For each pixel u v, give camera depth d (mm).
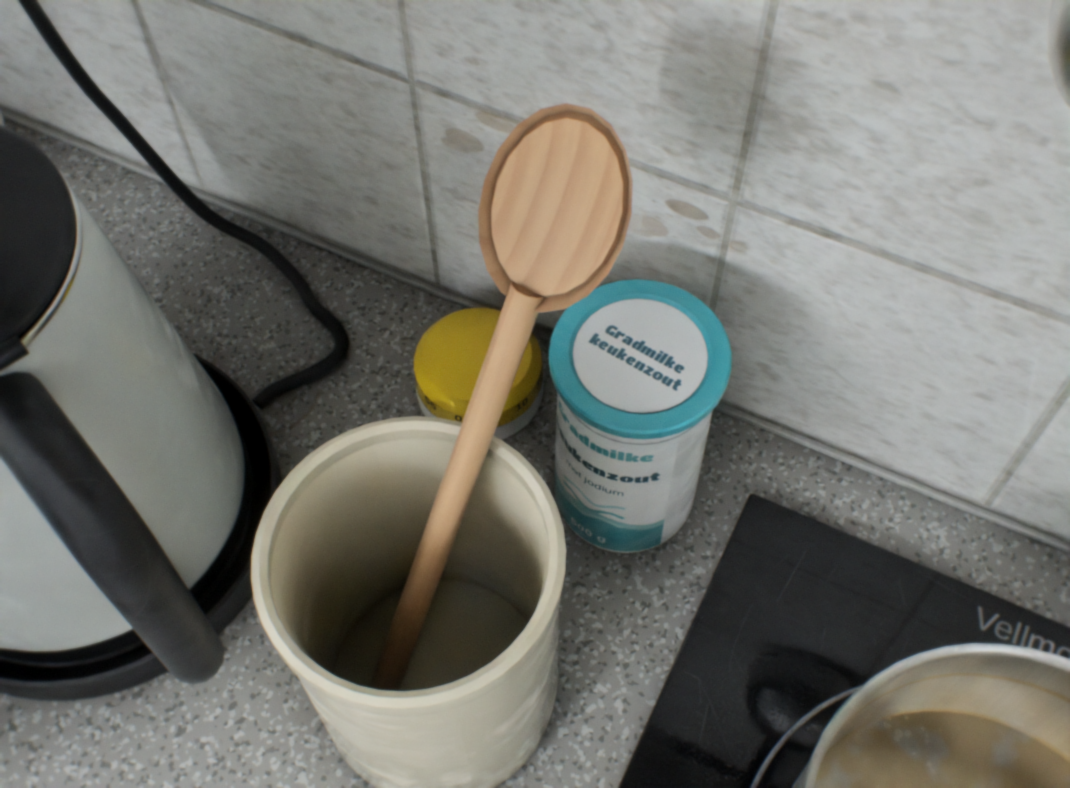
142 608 427
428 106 554
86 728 563
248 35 573
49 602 512
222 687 571
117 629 545
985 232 463
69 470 395
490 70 516
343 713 445
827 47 428
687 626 584
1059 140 416
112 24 618
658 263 569
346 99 578
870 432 601
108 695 570
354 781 550
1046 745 545
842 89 439
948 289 497
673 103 483
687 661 570
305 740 559
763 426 632
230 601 572
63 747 559
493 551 540
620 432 491
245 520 589
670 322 516
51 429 402
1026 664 492
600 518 571
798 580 589
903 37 411
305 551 482
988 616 579
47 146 731
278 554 452
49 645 541
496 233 413
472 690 416
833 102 446
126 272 479
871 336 542
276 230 700
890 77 426
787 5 421
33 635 531
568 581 595
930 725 550
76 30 637
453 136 563
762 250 529
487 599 582
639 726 561
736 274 550
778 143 474
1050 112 409
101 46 638
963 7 392
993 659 493
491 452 462
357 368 655
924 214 470
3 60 696
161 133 681
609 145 384
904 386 560
